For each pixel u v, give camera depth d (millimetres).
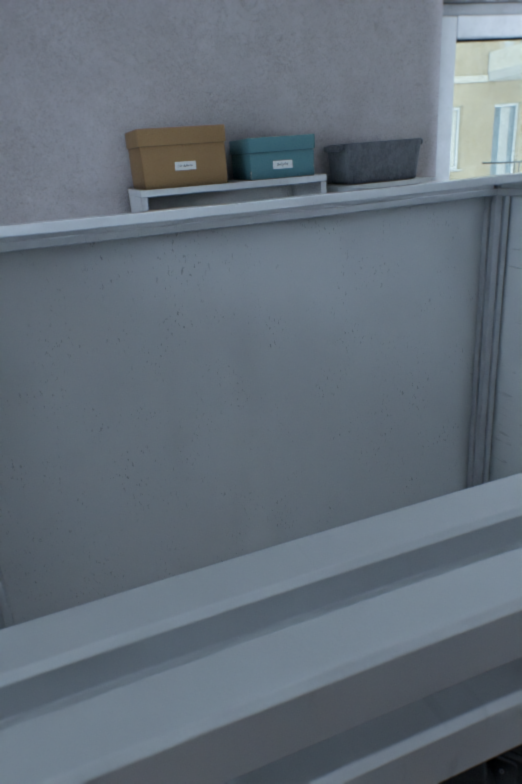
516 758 757
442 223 1420
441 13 2034
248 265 1278
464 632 114
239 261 1272
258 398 1386
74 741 97
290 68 1928
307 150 1783
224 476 1425
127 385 1274
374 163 1889
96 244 1163
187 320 1269
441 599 120
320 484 1542
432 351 1525
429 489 1668
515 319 1489
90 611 124
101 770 93
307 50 1928
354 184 1906
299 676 105
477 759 128
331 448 1512
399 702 113
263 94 1925
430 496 1677
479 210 1454
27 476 1249
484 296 1506
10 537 1283
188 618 121
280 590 127
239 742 101
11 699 111
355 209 1276
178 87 1837
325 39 1936
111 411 1279
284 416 1430
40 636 119
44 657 113
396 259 1410
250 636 127
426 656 112
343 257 1357
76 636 118
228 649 112
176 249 1215
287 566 133
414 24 2015
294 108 1971
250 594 126
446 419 1616
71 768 92
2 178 1760
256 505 1484
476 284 1521
